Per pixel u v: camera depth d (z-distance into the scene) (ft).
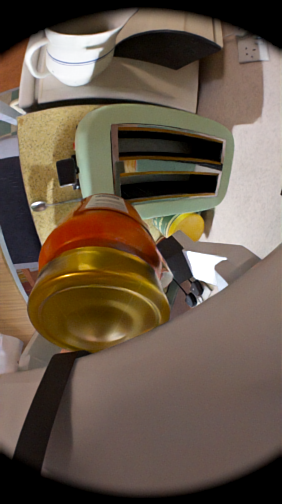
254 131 0.672
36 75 0.290
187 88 0.798
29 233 2.871
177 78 0.715
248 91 0.514
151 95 0.792
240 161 0.893
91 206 0.253
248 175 0.875
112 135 0.447
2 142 1.673
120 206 0.291
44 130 0.682
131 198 0.659
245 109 0.633
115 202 0.309
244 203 0.987
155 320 0.200
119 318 0.181
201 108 0.984
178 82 0.745
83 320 0.170
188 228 1.218
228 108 0.752
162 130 0.493
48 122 0.658
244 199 0.977
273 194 0.737
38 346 0.200
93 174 0.518
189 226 1.209
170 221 1.211
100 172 0.523
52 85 0.492
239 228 1.093
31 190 0.897
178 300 2.331
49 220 1.102
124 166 0.541
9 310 1.267
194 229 1.254
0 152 1.775
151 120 0.455
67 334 0.185
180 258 0.206
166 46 0.343
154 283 0.169
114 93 0.708
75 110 0.682
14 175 2.038
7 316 1.299
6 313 1.269
